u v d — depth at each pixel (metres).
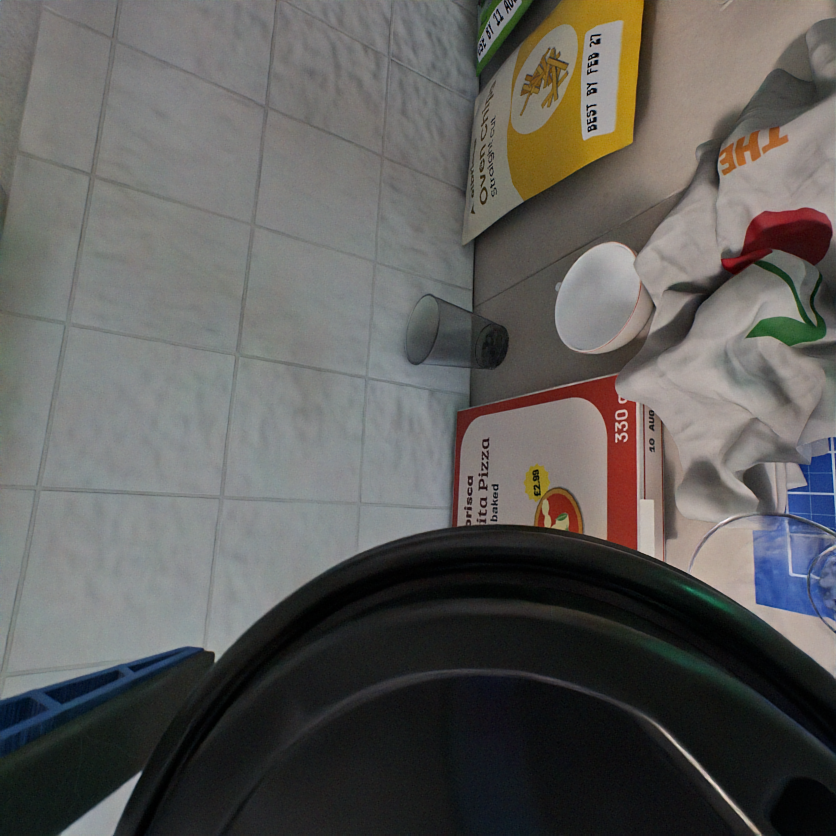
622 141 0.442
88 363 0.447
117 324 0.462
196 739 0.051
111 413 0.451
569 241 0.524
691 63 0.418
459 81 0.716
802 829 0.058
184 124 0.515
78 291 0.450
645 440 0.384
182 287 0.495
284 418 0.530
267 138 0.559
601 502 0.405
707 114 0.398
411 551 0.051
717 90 0.394
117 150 0.481
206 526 0.479
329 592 0.052
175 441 0.475
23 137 0.445
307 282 0.562
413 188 0.652
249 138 0.548
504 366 0.599
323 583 0.052
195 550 0.471
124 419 0.456
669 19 0.444
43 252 0.441
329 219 0.585
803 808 0.056
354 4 0.641
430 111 0.682
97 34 0.486
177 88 0.516
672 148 0.423
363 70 0.635
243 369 0.514
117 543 0.441
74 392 0.439
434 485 0.612
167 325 0.484
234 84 0.547
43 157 0.450
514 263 0.606
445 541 0.051
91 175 0.468
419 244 0.645
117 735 0.052
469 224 0.644
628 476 0.385
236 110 0.545
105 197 0.470
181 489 0.472
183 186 0.507
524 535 0.050
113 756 0.052
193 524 0.473
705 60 0.407
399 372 0.607
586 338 0.453
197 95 0.526
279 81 0.575
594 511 0.411
